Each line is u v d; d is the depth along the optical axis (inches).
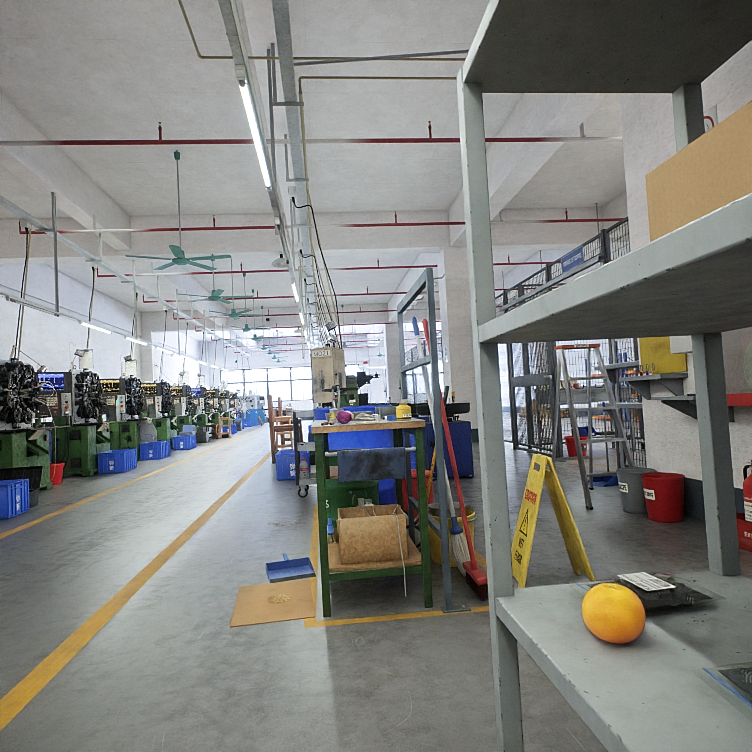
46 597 111.53
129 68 229.22
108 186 346.85
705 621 31.16
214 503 211.27
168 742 60.53
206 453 450.44
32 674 78.33
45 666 80.63
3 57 217.97
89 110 259.19
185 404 542.06
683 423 150.50
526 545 100.77
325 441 109.57
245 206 394.27
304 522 168.86
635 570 108.65
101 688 73.26
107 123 271.64
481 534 142.94
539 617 32.94
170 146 298.76
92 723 65.06
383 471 92.50
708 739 20.86
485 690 67.65
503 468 37.05
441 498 93.84
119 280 593.27
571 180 378.37
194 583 115.39
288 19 141.26
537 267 570.82
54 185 286.10
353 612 94.89
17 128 252.62
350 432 149.22
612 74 38.05
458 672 72.40
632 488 156.93
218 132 286.40
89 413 341.86
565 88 39.50
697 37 34.48
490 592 37.31
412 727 60.87
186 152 306.73
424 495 95.95
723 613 32.10
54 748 60.56
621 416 222.61
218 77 238.79
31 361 488.75
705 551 118.41
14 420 258.42
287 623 91.66
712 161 22.04
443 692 67.71
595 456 292.82
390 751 56.93
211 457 411.05
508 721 36.26
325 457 109.41
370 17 206.46
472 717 62.14
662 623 31.20
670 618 31.80
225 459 389.09
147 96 250.26
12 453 249.83
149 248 401.63
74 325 578.17
